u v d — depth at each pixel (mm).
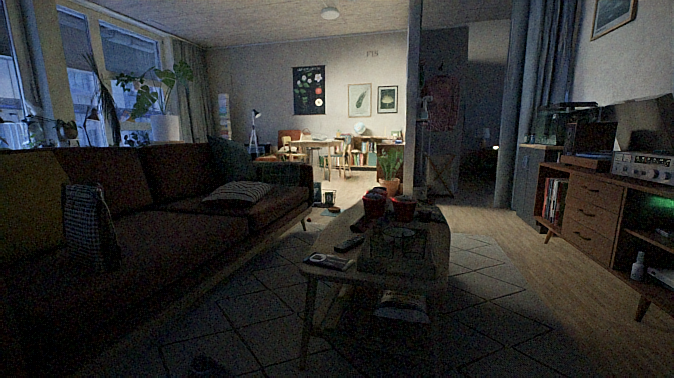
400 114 6482
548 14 2770
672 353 1115
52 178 1097
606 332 1234
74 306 741
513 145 3112
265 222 1674
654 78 1819
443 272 892
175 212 1587
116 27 5532
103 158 1419
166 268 1000
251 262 1928
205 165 2071
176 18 5530
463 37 3888
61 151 1265
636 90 1964
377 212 1442
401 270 896
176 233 1244
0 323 607
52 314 702
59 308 717
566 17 2711
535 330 1239
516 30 2908
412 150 3512
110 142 5433
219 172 2197
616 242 1373
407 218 1385
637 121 1943
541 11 2757
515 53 2943
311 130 7093
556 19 2742
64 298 757
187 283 1143
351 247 1069
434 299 885
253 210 1631
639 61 1949
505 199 3224
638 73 1953
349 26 5992
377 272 885
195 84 7088
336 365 1057
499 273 1744
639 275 1284
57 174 1121
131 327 919
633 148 1967
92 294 785
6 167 990
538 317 1326
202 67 7293
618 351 1126
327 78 6759
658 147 1766
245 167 2271
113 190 1427
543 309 1386
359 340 974
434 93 3916
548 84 2854
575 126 2007
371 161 6503
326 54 6664
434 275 843
